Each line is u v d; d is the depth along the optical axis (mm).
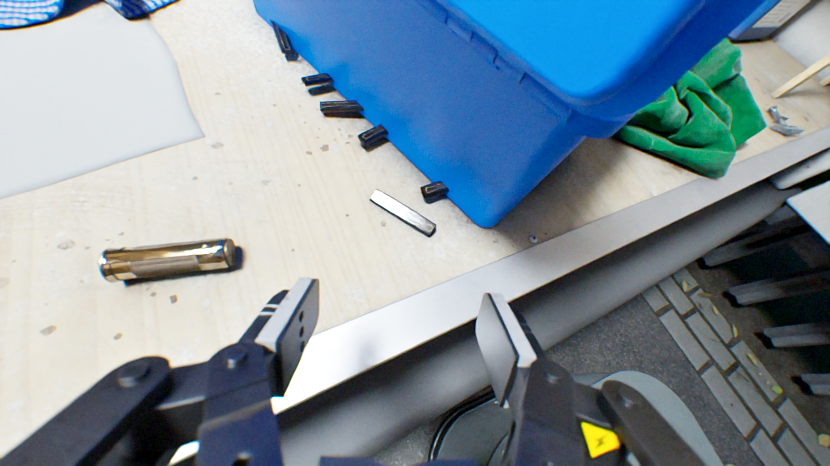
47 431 52
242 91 264
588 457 78
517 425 67
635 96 97
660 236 535
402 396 323
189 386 68
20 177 189
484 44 129
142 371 63
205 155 227
